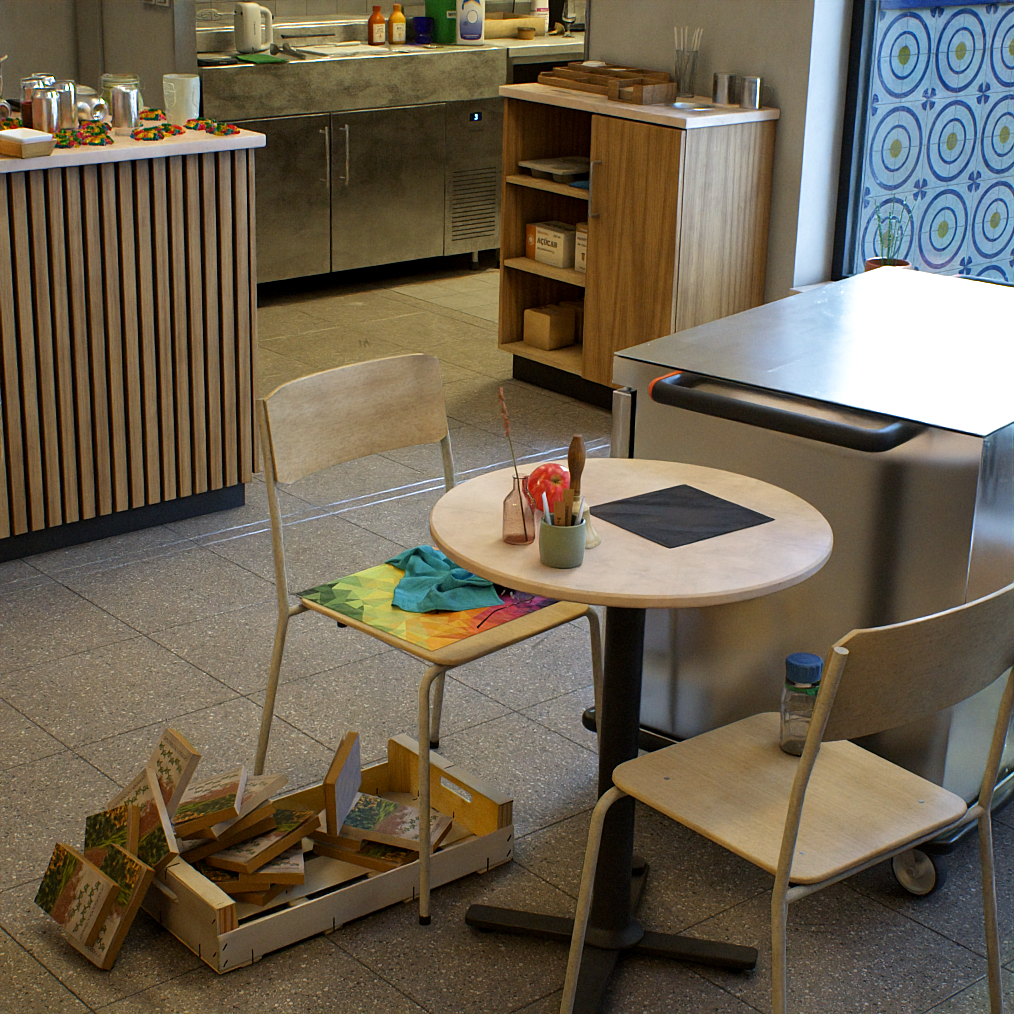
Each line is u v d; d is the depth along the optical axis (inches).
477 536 109.23
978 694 124.62
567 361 239.38
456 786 142.43
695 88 232.18
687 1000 116.99
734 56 226.39
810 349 133.73
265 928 119.40
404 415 135.29
